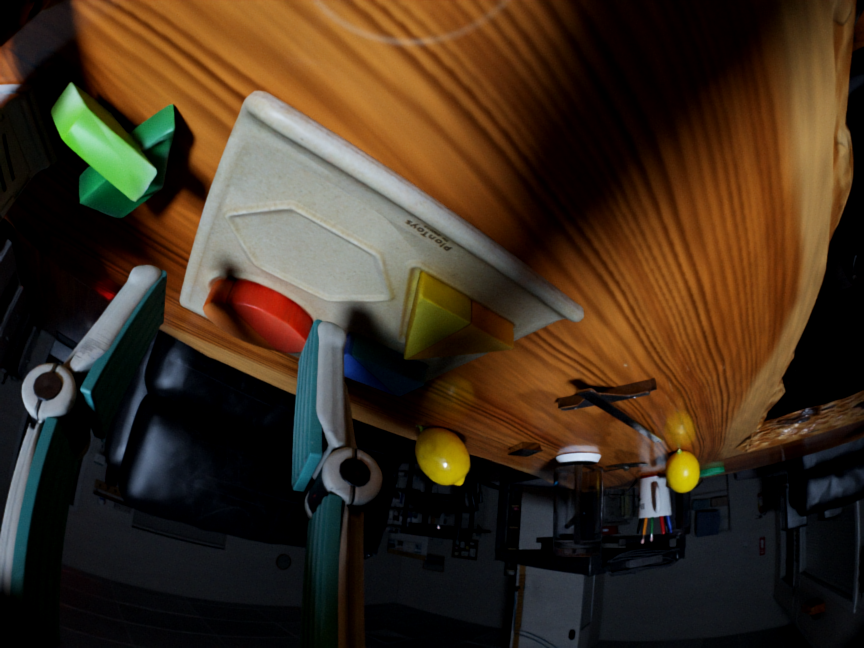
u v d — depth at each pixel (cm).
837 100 7.0
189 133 11.8
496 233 15.8
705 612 369.6
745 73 7.8
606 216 14.1
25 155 9.4
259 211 13.9
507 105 10.7
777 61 6.9
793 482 93.0
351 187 13.0
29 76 7.2
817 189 10.3
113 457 36.8
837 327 67.7
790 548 307.3
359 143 12.4
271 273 17.2
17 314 182.3
